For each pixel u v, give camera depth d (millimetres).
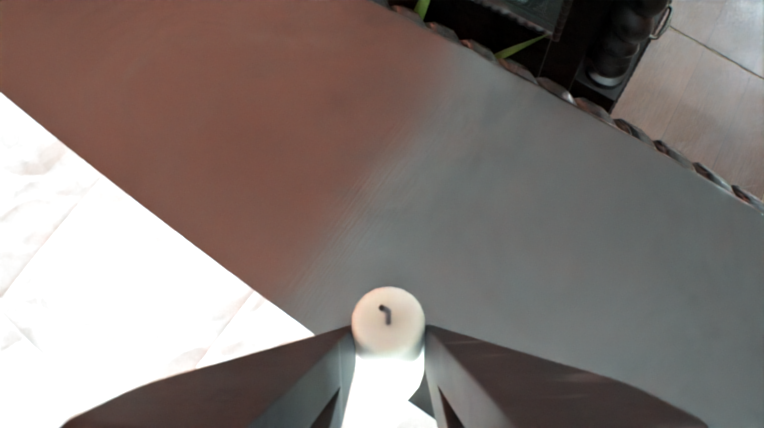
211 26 259
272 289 213
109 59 255
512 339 204
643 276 210
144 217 225
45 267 219
